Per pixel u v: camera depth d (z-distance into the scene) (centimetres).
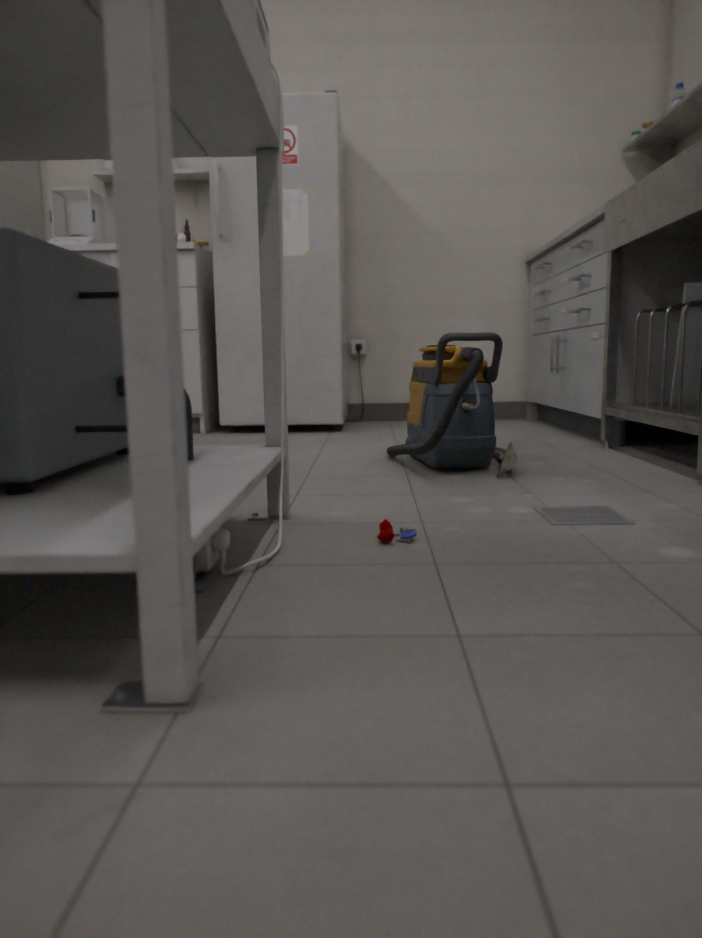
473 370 182.8
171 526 64.4
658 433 304.2
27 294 91.8
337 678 73.2
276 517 147.7
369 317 383.0
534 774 55.8
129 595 100.5
